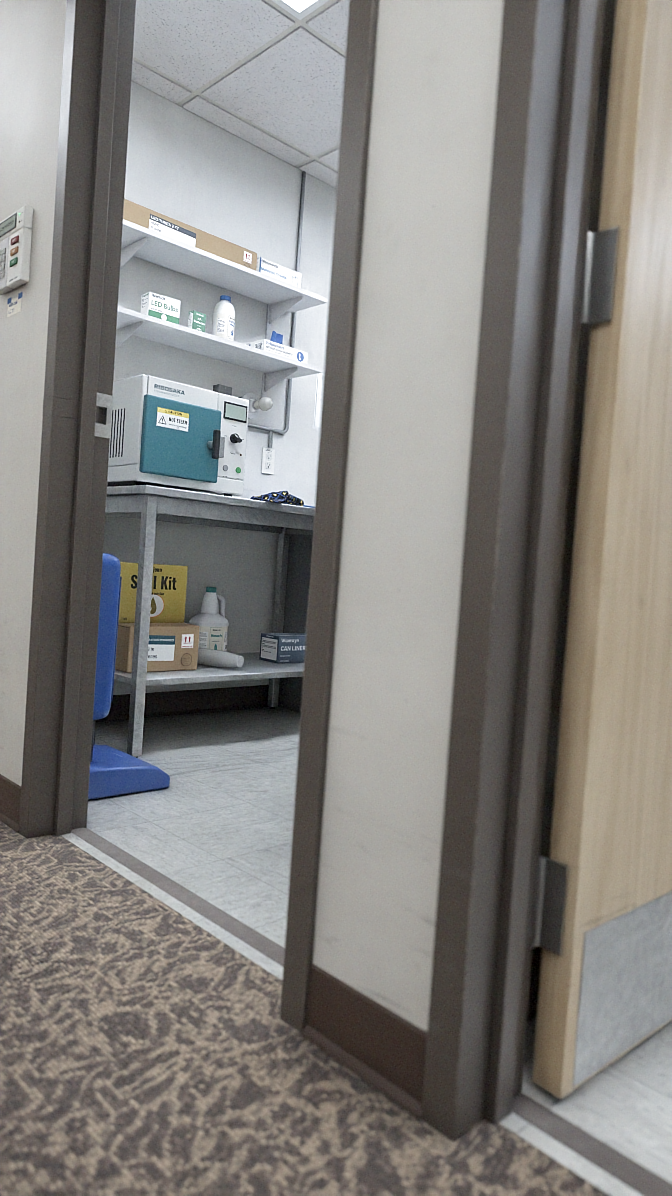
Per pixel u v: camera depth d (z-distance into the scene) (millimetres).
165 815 2040
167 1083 1005
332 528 1114
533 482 955
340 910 1098
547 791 1221
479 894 939
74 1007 1158
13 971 1244
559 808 1023
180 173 3191
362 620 1084
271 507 2849
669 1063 1122
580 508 1014
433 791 987
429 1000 982
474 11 976
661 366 1052
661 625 1101
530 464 950
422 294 1023
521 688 959
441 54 1012
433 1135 945
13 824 1872
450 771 954
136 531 3166
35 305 1890
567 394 996
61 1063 1030
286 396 3646
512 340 909
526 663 955
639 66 973
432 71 1022
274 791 2322
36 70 1926
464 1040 938
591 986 1038
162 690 3299
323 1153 904
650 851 1126
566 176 935
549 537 961
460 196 984
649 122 989
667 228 1037
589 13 942
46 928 1391
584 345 1206
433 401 1005
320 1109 977
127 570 2763
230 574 3498
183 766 2529
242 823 2020
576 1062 1025
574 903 1003
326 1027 1103
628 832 1079
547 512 954
